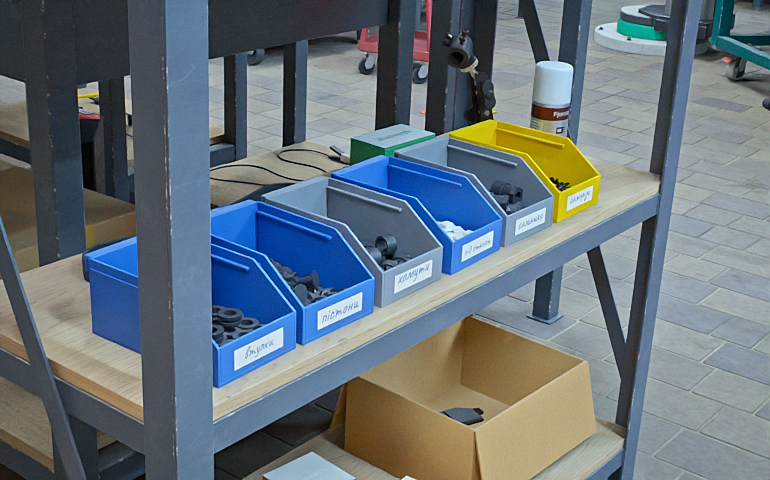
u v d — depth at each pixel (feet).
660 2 19.715
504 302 7.980
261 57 13.937
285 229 3.877
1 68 4.226
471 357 5.915
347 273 3.747
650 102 13.326
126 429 3.183
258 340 3.312
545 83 5.024
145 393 3.059
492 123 4.990
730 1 14.372
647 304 5.343
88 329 3.525
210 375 3.066
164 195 2.790
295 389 3.401
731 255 9.011
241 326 3.435
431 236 3.974
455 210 4.353
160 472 3.114
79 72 4.245
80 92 10.015
